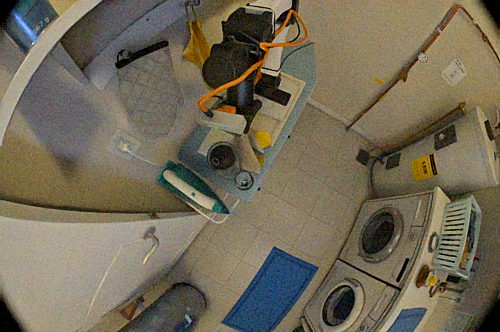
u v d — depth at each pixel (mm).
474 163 338
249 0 489
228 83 223
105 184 393
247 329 1102
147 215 480
